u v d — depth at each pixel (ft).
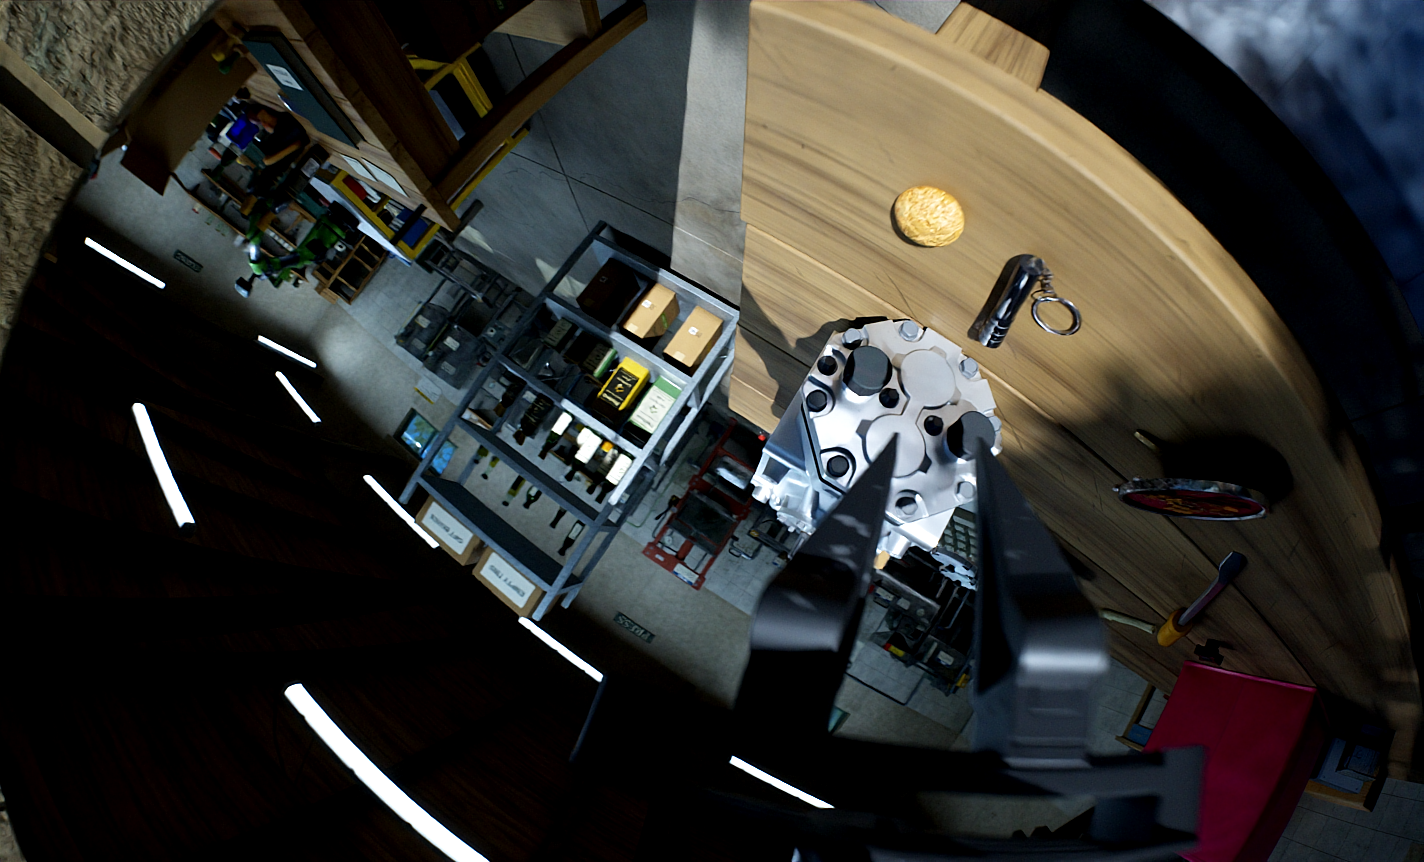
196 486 7.775
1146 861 4.876
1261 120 1.102
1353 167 0.228
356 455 15.532
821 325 1.384
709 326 7.909
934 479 0.953
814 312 1.341
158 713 2.886
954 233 0.720
